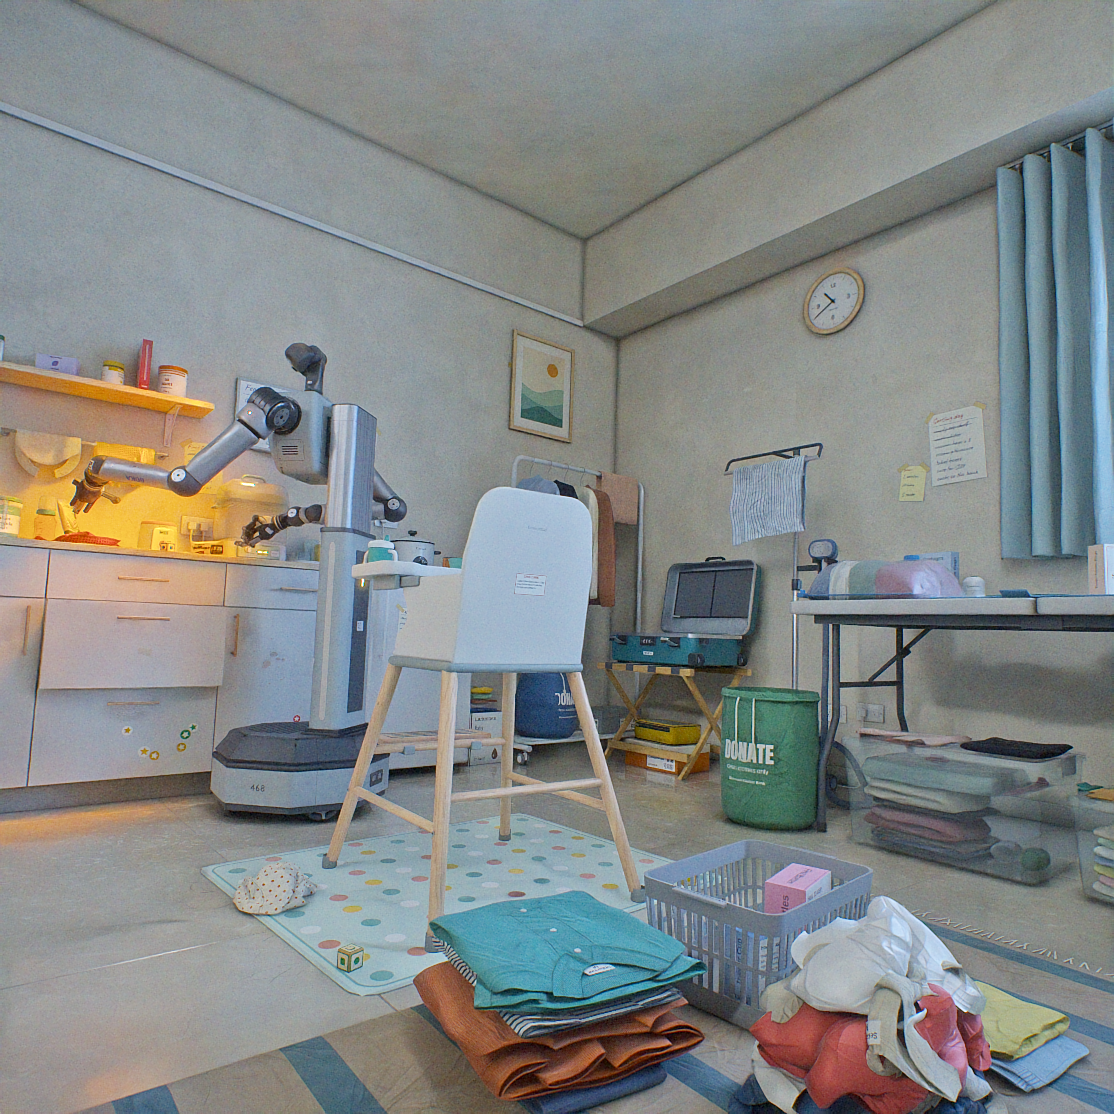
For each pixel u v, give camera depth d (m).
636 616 4.369
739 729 2.517
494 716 3.533
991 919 1.709
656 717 4.181
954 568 2.754
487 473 4.029
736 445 3.908
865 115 3.150
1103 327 2.533
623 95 3.319
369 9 2.903
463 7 2.879
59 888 1.703
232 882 1.774
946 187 3.030
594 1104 0.967
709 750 3.523
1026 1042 1.104
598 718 3.927
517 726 3.738
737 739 2.518
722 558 3.812
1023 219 2.852
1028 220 2.725
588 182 3.966
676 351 4.298
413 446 3.757
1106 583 2.283
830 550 3.126
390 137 3.657
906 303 3.256
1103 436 2.497
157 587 2.578
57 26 2.880
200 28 3.024
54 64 2.868
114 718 2.478
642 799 2.840
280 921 1.551
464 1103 0.971
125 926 1.505
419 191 3.851
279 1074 1.020
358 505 2.586
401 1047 1.096
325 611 2.478
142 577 2.550
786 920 1.161
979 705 2.892
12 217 2.761
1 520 2.545
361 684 2.593
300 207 3.450
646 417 4.443
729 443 3.945
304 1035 1.128
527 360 4.223
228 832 2.203
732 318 4.000
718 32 2.956
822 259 3.601
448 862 1.983
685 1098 0.997
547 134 3.596
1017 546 2.714
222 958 1.377
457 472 3.911
